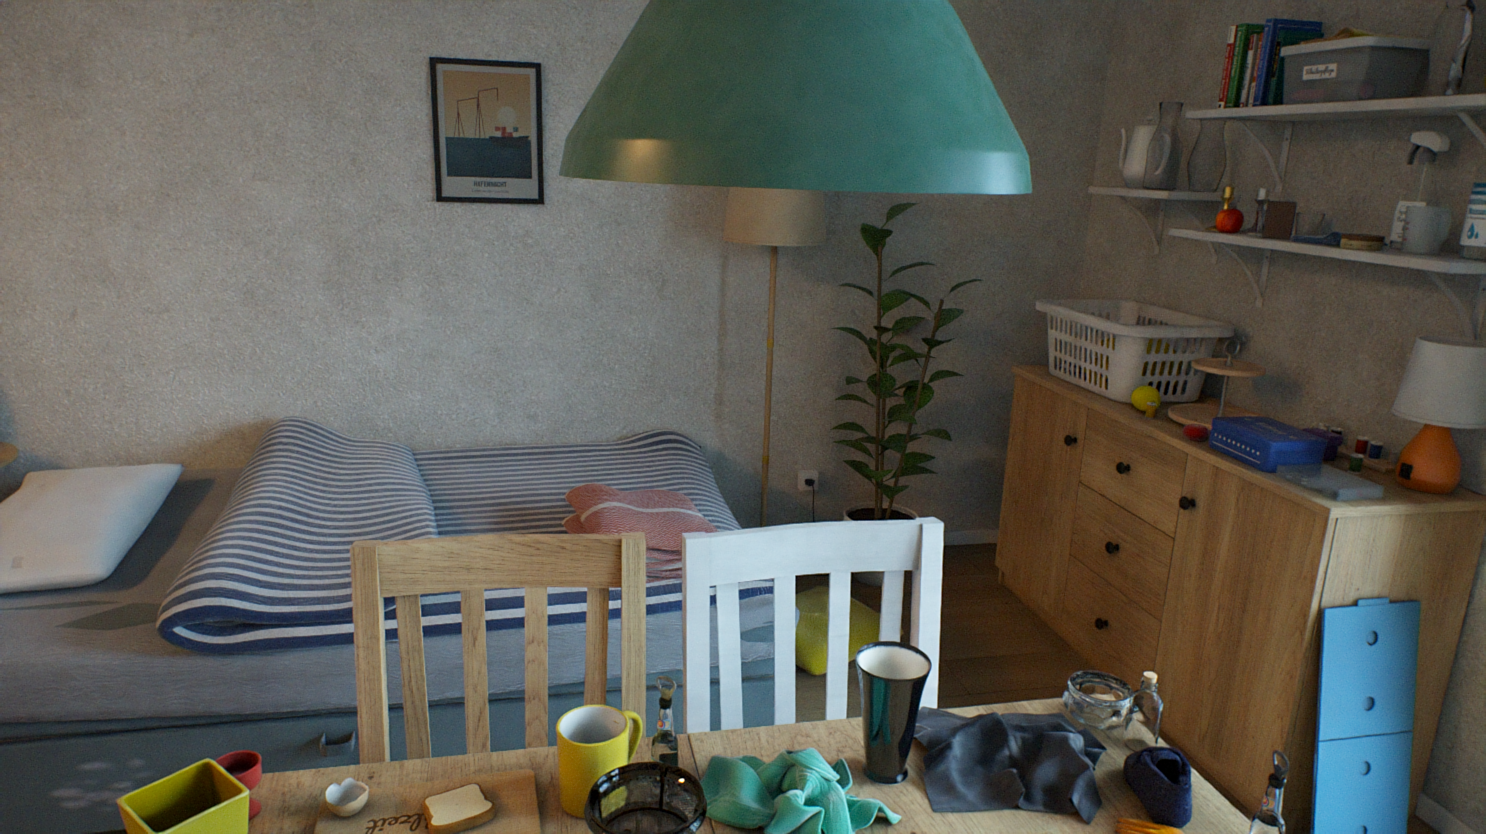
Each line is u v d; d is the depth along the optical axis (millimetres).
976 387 3693
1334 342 2519
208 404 3121
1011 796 1118
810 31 540
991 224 3535
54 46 2783
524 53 3052
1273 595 2169
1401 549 2073
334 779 1115
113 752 1971
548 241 3216
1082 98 3485
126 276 2975
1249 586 2242
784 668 1499
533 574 1405
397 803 1064
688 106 540
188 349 3066
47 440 3047
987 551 3790
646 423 3450
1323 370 2556
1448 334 2205
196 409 3117
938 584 1516
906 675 1159
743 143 522
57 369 3001
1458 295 2179
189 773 984
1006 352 3682
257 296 3069
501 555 1391
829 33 540
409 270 3146
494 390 3305
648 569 2233
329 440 2960
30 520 2308
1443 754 2242
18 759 1934
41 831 1981
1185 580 2463
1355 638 2077
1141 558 2640
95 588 2223
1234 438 2309
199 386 3101
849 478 3677
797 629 2893
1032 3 3357
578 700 2165
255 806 1053
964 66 578
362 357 3185
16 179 2847
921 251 3504
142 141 2891
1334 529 2024
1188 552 2449
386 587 1361
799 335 3488
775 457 3590
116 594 2198
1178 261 3118
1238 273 2855
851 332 3305
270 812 1057
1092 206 3587
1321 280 2556
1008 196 3521
